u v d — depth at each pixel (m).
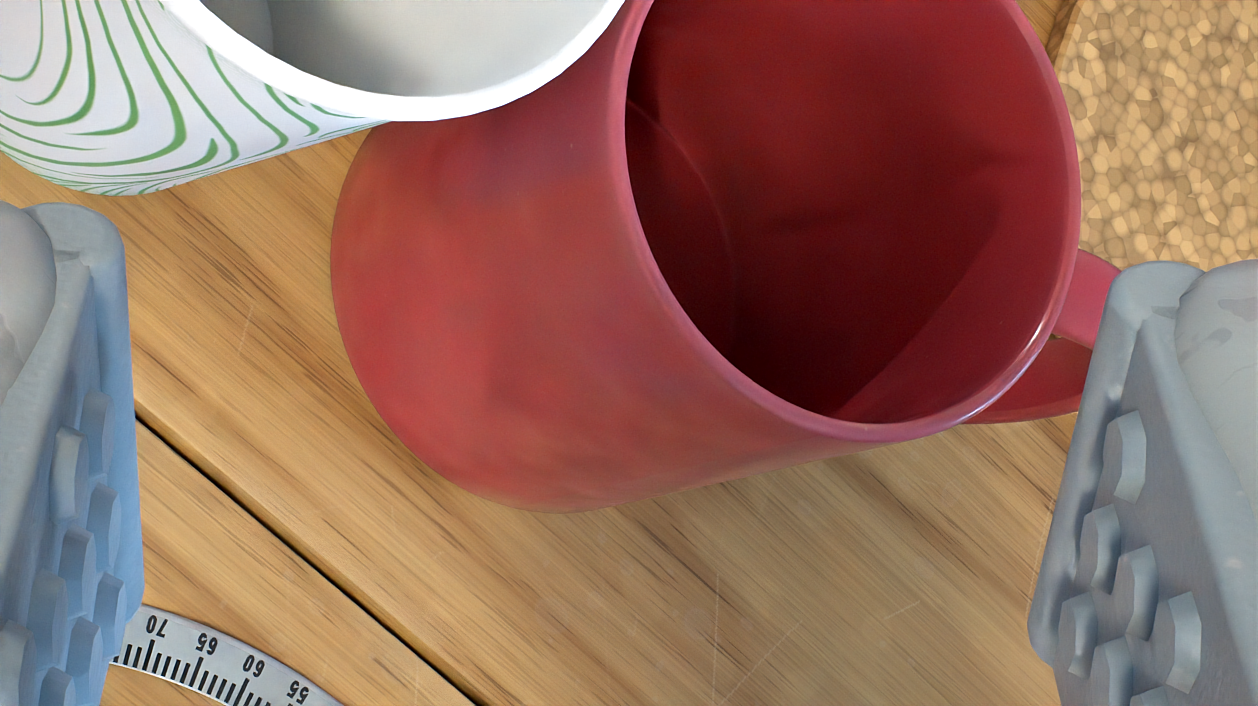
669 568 0.451
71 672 0.083
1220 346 0.083
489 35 0.358
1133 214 0.509
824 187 0.438
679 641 0.450
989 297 0.394
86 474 0.080
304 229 0.427
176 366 0.412
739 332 0.461
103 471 0.084
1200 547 0.078
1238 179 0.525
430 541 0.429
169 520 0.407
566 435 0.390
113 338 0.086
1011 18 0.385
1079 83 0.508
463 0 0.372
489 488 0.426
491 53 0.352
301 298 0.425
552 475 0.409
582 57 0.358
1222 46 0.529
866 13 0.404
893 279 0.421
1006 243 0.396
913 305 0.413
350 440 0.425
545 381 0.380
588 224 0.352
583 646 0.440
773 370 0.444
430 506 0.430
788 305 0.448
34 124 0.381
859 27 0.408
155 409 0.410
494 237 0.375
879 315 0.421
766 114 0.440
